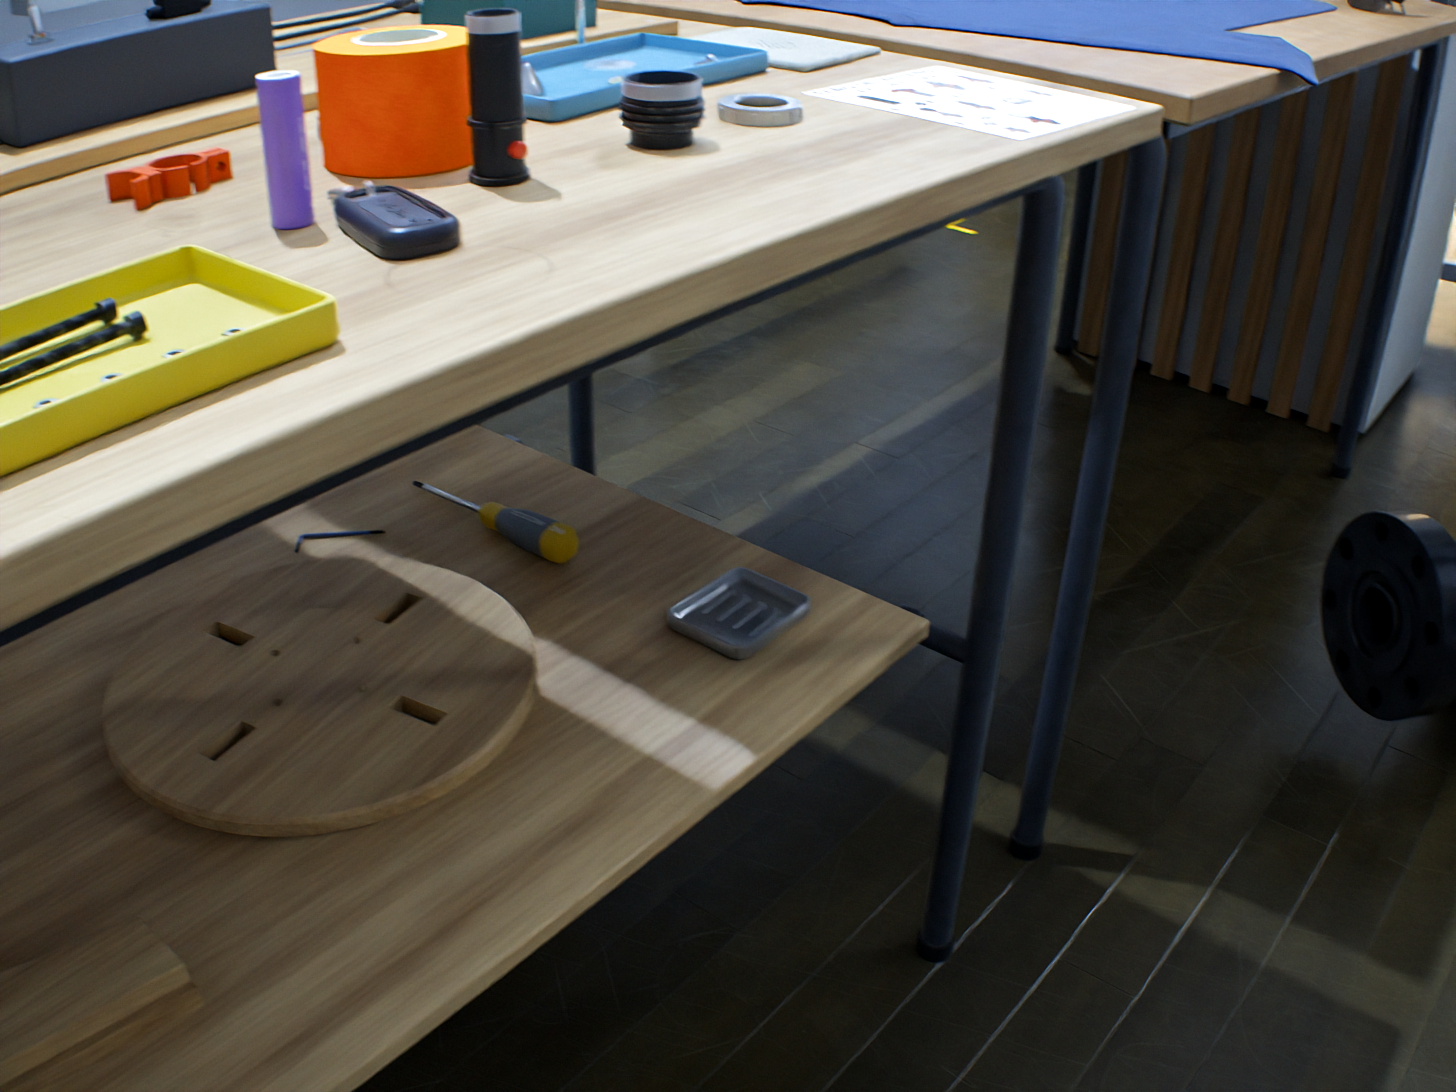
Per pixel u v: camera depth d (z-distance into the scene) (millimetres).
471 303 452
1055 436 2093
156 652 911
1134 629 1632
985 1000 1131
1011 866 1275
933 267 2775
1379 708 1366
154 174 559
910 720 1469
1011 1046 1087
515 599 1011
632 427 2076
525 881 759
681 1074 1058
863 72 828
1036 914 1220
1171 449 2069
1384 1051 1068
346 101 573
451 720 860
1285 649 1601
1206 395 2259
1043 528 1841
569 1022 1100
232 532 413
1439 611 1253
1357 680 1405
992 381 2270
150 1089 615
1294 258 2083
